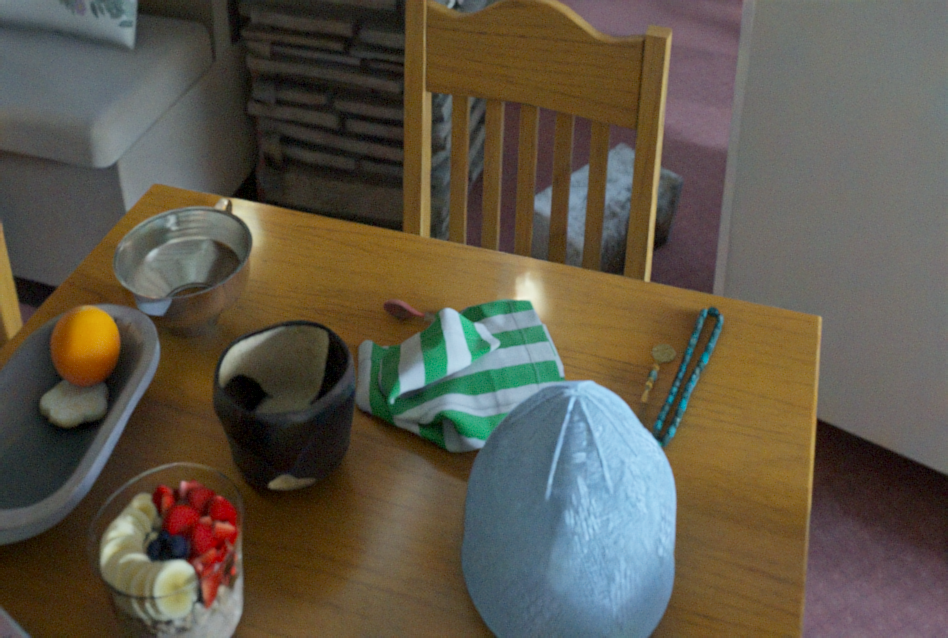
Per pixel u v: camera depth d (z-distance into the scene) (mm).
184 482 835
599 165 1422
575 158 2954
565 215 1462
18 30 2420
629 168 2647
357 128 2535
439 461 962
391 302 1106
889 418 1974
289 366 981
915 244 1824
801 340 1077
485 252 1197
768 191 1943
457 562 878
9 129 2196
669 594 846
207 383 1044
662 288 1144
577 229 2461
